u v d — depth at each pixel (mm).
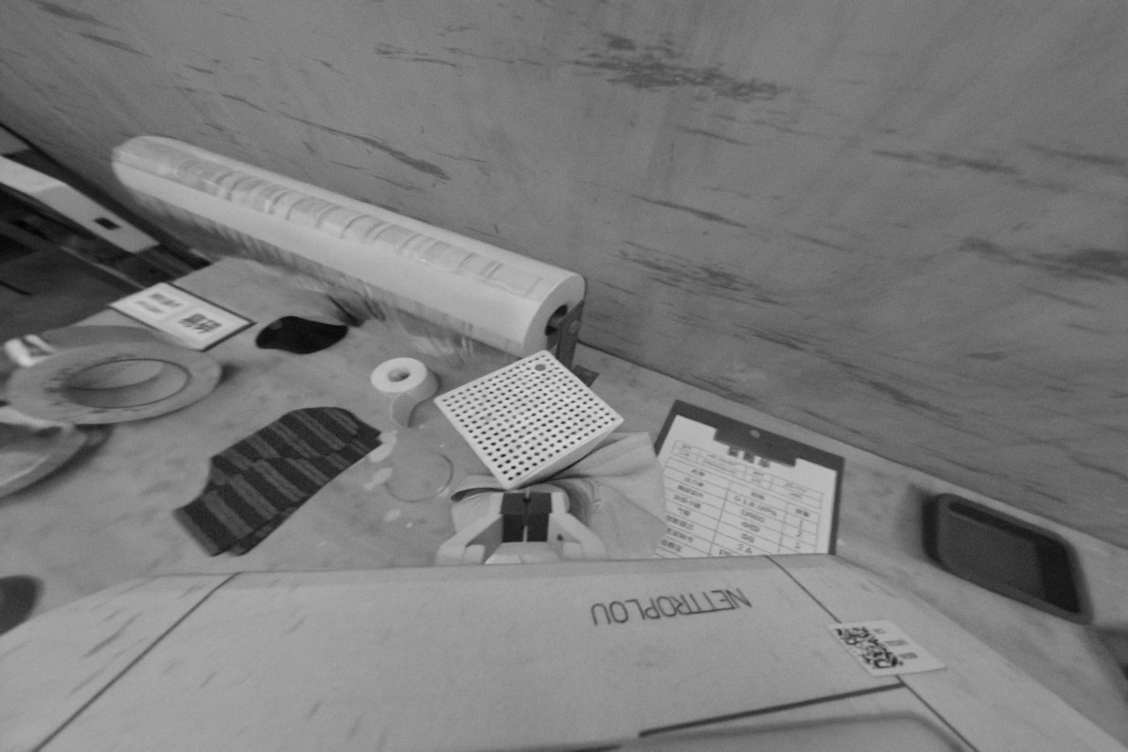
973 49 124
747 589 77
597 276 334
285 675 54
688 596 74
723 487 363
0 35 413
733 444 384
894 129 151
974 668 59
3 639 57
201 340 431
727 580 79
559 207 276
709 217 227
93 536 302
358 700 51
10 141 756
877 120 151
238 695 51
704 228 236
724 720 51
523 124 225
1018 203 156
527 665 57
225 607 65
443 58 209
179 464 343
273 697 51
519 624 65
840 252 211
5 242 1583
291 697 51
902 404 310
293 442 354
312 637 60
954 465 361
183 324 444
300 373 417
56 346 276
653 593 74
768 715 52
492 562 297
